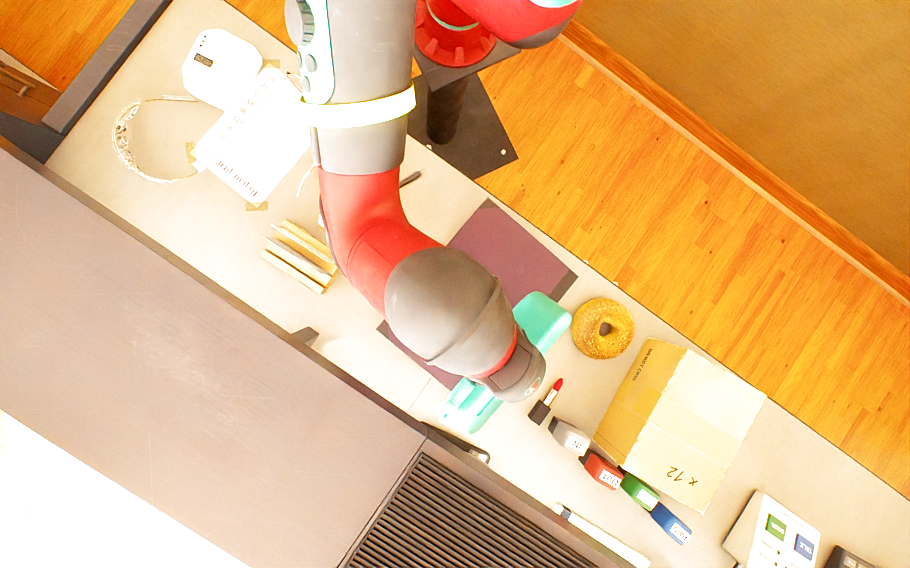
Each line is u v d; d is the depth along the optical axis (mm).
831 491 735
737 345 1638
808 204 1566
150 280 433
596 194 1596
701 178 1634
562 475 693
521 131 1573
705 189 1635
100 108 638
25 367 422
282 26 1502
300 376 446
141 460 431
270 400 443
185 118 648
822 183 1450
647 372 656
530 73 1579
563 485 693
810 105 1223
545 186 1579
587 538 489
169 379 434
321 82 283
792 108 1268
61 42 1436
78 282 427
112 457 428
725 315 1635
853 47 1020
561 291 672
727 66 1278
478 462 490
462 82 1056
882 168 1259
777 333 1654
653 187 1616
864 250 1592
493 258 663
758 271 1650
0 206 422
